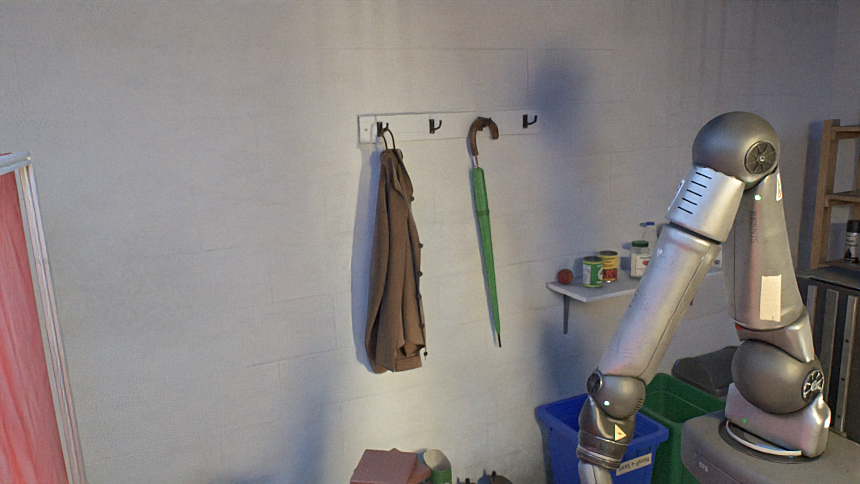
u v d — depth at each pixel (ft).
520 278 8.133
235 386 6.763
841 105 9.995
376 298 6.778
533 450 8.737
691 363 9.150
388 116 6.901
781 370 2.826
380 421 7.608
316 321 7.031
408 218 6.783
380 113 6.927
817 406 2.857
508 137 7.685
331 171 6.805
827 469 2.794
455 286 7.731
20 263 3.292
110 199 5.929
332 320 7.112
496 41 7.384
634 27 8.214
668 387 9.299
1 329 2.707
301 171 6.664
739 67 9.154
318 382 7.169
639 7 8.191
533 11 7.529
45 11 5.458
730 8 8.877
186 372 6.514
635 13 8.181
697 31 8.689
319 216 6.832
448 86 7.220
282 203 6.635
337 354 7.210
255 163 6.447
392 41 6.841
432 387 7.841
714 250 2.572
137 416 6.380
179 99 6.034
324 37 6.520
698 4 8.614
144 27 5.803
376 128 6.866
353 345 7.280
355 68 6.718
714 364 9.051
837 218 10.273
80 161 5.770
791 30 9.481
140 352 6.286
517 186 7.862
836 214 10.282
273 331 6.836
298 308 6.914
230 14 6.099
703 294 9.662
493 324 8.075
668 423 7.960
